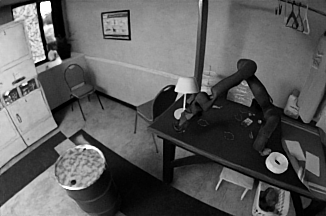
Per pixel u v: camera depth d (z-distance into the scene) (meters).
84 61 3.341
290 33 1.164
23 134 2.083
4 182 1.588
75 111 3.121
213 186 1.805
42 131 2.398
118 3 2.135
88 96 3.322
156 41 2.136
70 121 2.853
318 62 0.790
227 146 1.150
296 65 1.269
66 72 2.690
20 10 2.161
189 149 1.273
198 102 0.878
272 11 1.169
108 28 2.488
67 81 2.741
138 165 2.100
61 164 1.227
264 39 1.365
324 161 0.883
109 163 2.114
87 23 2.738
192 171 2.008
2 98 1.646
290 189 0.806
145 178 1.935
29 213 1.333
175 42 1.987
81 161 1.273
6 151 1.830
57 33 3.130
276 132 1.239
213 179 1.888
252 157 1.045
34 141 2.290
